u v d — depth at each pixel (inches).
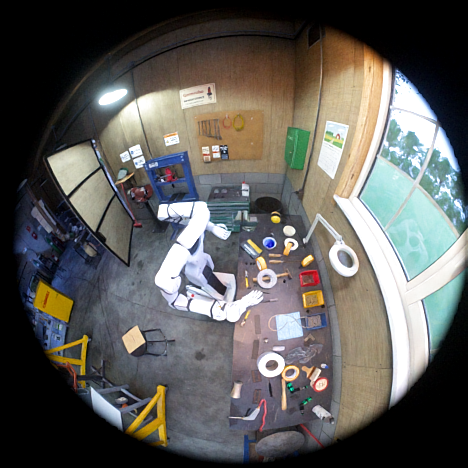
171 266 20.97
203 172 79.54
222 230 43.09
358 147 17.40
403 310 8.60
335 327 25.02
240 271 41.07
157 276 20.66
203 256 33.20
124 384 23.51
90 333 37.96
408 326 6.18
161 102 40.57
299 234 49.96
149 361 39.86
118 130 45.94
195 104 45.24
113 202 77.98
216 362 44.87
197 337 53.29
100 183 59.86
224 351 48.95
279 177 80.40
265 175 80.14
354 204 25.77
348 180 24.03
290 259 43.00
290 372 20.43
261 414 12.21
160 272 20.46
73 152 25.55
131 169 71.74
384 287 12.62
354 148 18.65
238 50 20.70
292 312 31.69
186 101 43.10
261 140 61.68
